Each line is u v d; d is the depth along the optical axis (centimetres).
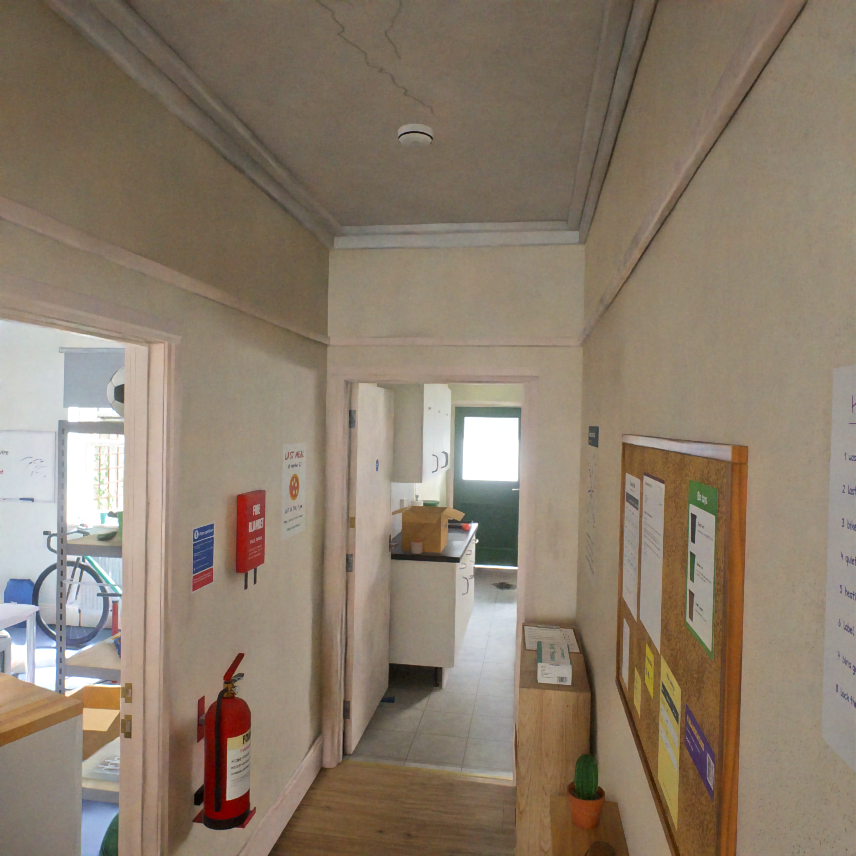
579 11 155.2
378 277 336.2
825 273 54.6
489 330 327.8
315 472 327.0
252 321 249.6
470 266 328.9
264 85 192.8
